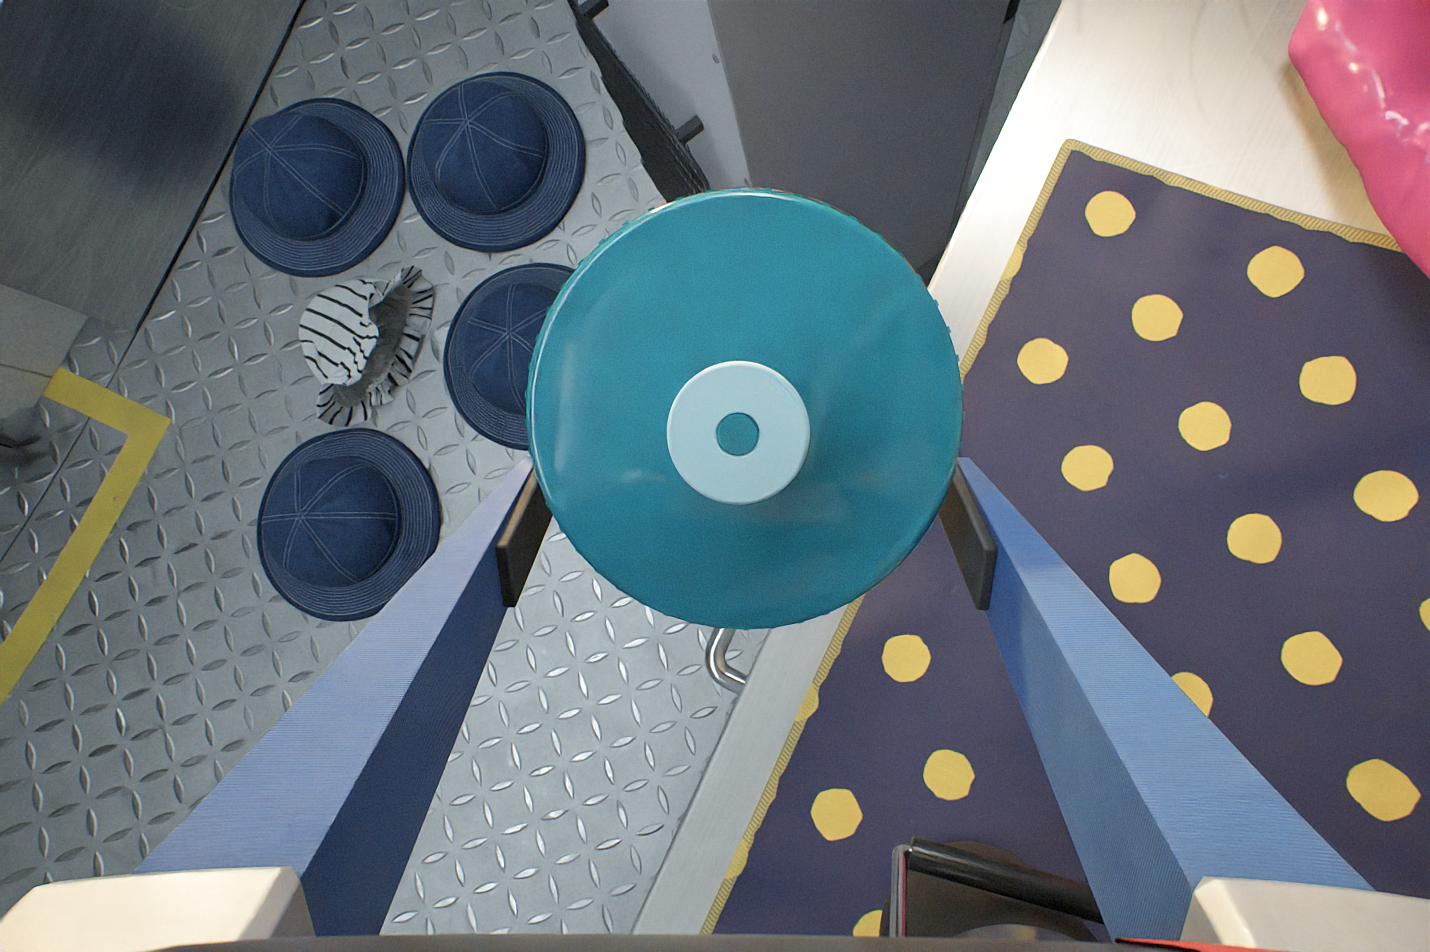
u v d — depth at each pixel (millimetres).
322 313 1344
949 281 393
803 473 136
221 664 1383
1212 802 88
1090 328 381
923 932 268
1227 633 360
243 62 1443
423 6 1475
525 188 1365
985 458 380
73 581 1431
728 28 572
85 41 1248
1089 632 114
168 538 1420
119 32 1277
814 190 857
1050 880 264
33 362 1441
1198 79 390
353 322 1301
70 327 1466
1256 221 377
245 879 77
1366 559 357
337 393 1371
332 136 1375
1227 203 380
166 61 1339
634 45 840
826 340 133
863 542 140
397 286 1371
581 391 138
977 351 386
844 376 134
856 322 133
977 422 383
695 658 1288
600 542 143
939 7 715
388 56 1473
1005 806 363
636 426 137
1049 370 381
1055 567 129
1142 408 374
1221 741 96
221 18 1387
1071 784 107
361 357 1295
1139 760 93
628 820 1272
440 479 1373
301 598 1365
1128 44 396
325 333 1342
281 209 1364
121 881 77
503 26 1452
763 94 661
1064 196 389
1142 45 395
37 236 1283
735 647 1282
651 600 145
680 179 913
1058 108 396
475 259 1410
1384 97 350
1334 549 359
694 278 133
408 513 1347
